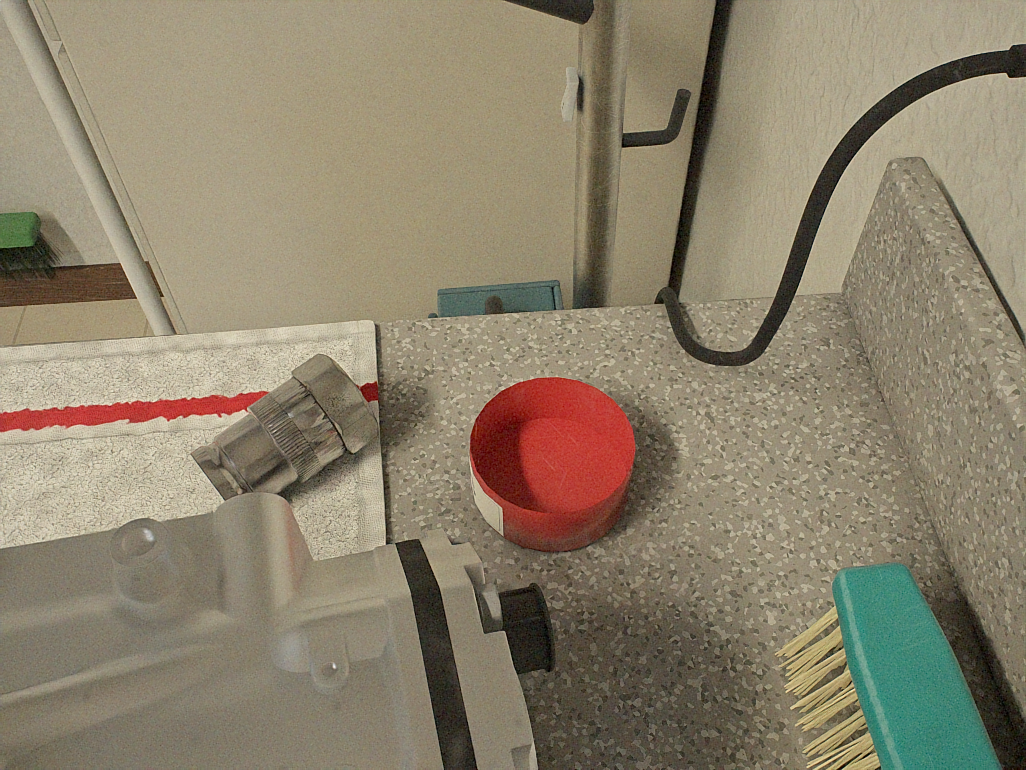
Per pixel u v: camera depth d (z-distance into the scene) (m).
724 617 0.394
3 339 1.676
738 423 0.455
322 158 0.845
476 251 0.950
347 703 0.237
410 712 0.233
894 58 0.499
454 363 0.479
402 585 0.259
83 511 0.423
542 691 0.376
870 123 0.305
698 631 0.391
